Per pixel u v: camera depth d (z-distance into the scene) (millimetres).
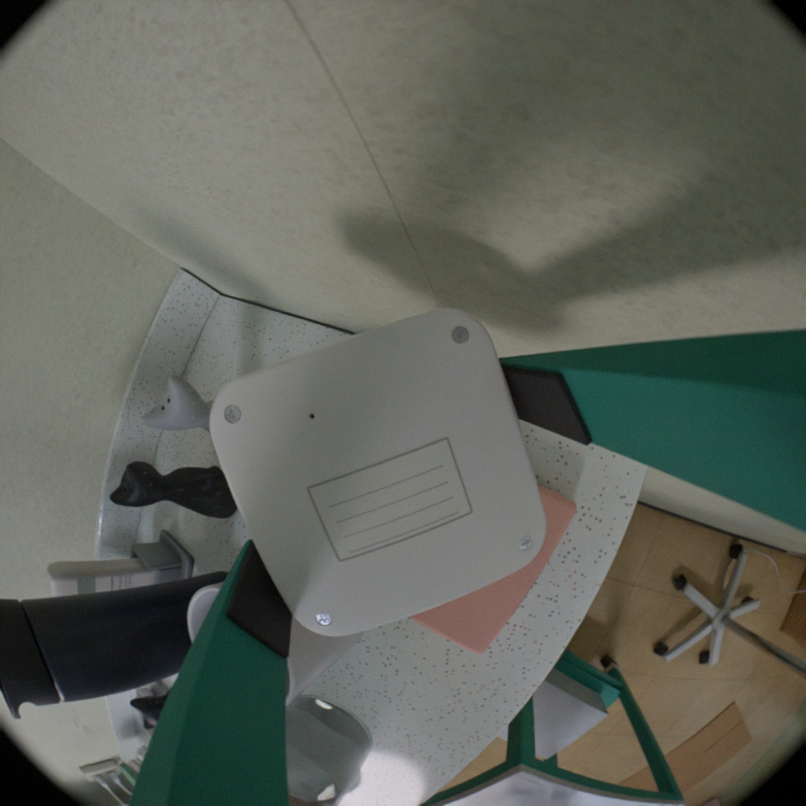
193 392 181
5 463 131
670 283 64
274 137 70
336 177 83
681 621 642
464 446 75
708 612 551
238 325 307
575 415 61
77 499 218
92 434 232
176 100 55
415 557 72
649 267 64
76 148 77
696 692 497
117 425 253
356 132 63
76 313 189
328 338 270
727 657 501
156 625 134
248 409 68
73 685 51
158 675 114
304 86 50
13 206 87
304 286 199
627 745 508
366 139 64
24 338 141
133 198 134
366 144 66
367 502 71
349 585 69
